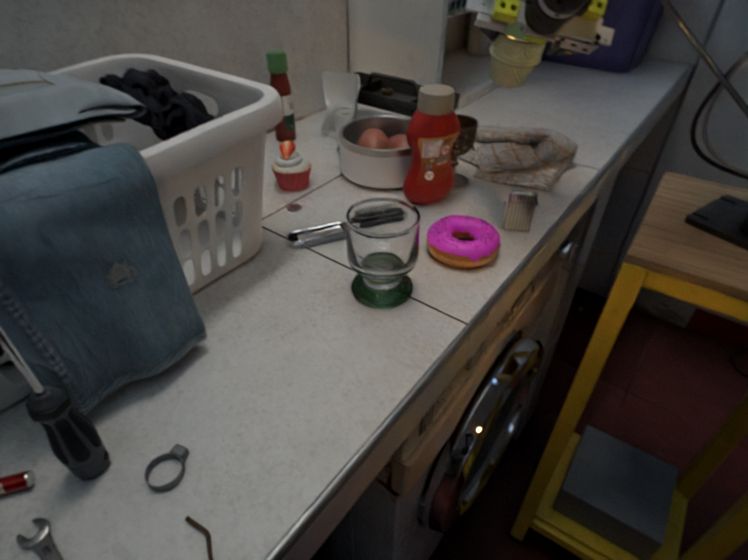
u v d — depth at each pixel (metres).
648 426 1.531
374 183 0.813
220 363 0.521
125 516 0.392
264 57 0.953
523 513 1.165
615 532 1.084
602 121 1.079
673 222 0.735
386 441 0.466
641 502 1.086
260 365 0.518
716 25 1.366
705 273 0.635
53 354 0.402
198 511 0.395
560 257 0.932
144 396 0.486
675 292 0.664
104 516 0.392
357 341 0.546
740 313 0.629
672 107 1.532
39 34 0.645
